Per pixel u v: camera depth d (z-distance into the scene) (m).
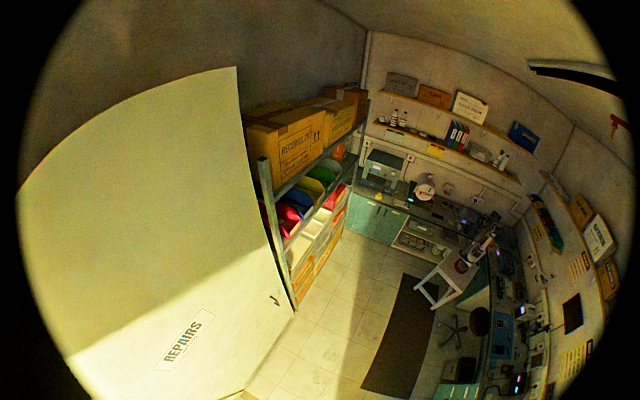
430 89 1.352
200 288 0.369
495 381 0.432
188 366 0.319
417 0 0.467
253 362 0.918
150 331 0.207
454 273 1.432
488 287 1.233
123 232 0.167
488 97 1.203
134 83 0.248
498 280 1.151
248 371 0.876
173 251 0.277
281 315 1.155
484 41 0.591
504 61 0.707
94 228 0.113
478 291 1.330
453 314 1.589
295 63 0.824
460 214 1.831
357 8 0.781
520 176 1.364
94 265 0.107
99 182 0.118
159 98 0.173
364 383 1.087
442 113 1.574
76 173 0.077
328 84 1.228
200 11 0.290
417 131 1.722
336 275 2.044
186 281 0.320
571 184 0.693
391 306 1.750
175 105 0.204
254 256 0.588
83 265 0.085
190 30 0.309
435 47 1.212
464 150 1.604
